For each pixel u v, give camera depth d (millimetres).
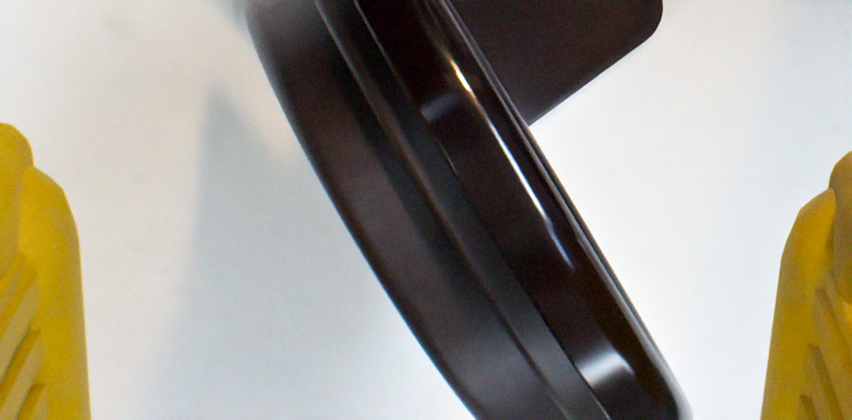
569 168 214
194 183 189
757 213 232
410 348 211
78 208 183
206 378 198
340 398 208
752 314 238
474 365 132
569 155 213
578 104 211
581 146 214
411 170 127
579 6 205
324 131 130
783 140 230
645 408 134
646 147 219
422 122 125
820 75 230
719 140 225
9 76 175
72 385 125
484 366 133
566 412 135
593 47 208
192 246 192
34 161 179
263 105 190
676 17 215
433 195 126
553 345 130
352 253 202
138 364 193
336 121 131
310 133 130
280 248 197
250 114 190
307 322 202
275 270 198
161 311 192
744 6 219
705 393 238
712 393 239
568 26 206
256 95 189
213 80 186
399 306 130
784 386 130
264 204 194
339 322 205
